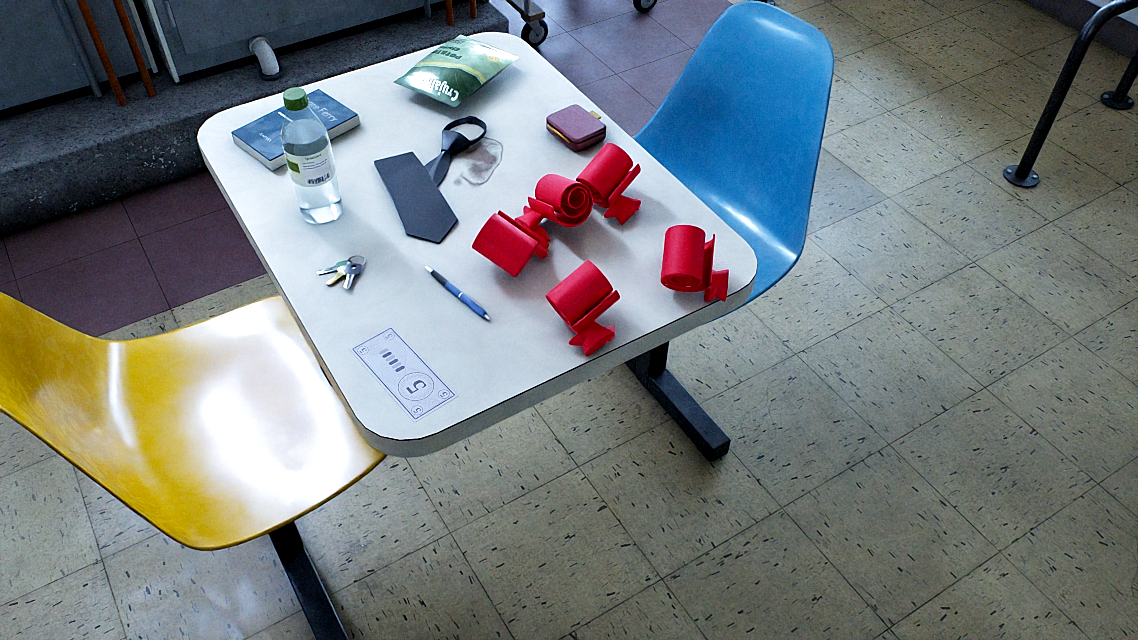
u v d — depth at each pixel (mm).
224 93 2592
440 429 1138
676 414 2036
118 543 1852
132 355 1566
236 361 1594
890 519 1904
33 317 1364
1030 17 3285
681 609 1767
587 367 1222
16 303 1335
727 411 2089
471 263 1338
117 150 2478
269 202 1427
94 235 2469
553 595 1784
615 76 3008
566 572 1817
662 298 1294
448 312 1272
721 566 1829
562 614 1758
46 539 1857
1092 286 2369
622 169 1390
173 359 1587
